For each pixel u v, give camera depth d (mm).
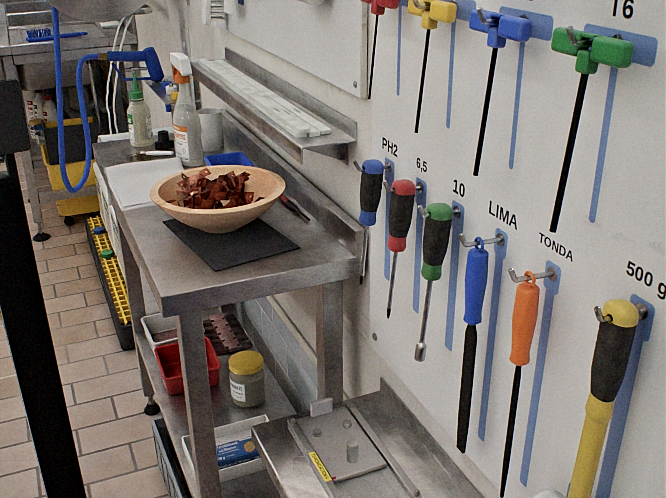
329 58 1251
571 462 806
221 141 1825
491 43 737
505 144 815
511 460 922
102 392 2325
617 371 662
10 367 2454
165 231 1380
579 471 727
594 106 675
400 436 1220
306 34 1328
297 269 1234
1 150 1091
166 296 1155
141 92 1817
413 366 1141
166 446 1985
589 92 677
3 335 2638
